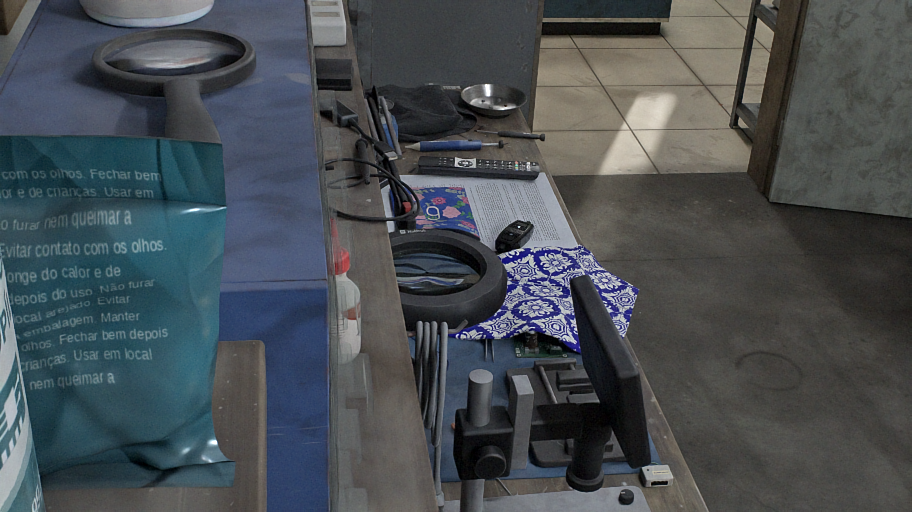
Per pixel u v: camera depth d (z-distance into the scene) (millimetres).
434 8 3527
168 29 640
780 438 2880
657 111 4661
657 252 3664
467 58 3624
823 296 3480
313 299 437
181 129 508
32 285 273
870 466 2802
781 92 3883
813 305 3432
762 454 2823
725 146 4396
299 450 473
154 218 275
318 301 438
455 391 1582
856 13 3632
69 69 610
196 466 315
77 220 273
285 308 437
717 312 3374
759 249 3713
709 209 3938
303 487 483
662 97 4794
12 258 272
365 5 2516
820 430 2915
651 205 3943
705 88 4905
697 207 3947
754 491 2704
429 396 1018
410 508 808
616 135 4436
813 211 3962
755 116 4410
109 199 277
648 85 4903
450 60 3620
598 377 1195
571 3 5280
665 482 1439
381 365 953
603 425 1203
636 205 3938
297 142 545
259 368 356
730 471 2762
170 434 307
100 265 275
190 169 272
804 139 3864
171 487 308
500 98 2461
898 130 3796
